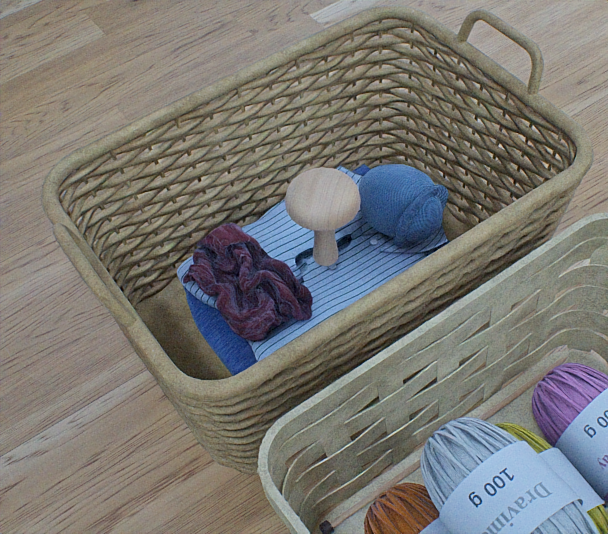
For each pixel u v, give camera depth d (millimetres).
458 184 845
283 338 721
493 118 756
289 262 783
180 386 550
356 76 816
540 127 710
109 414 762
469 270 646
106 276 608
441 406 698
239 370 750
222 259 756
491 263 677
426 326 601
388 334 644
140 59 1070
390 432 670
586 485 621
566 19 1075
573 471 627
